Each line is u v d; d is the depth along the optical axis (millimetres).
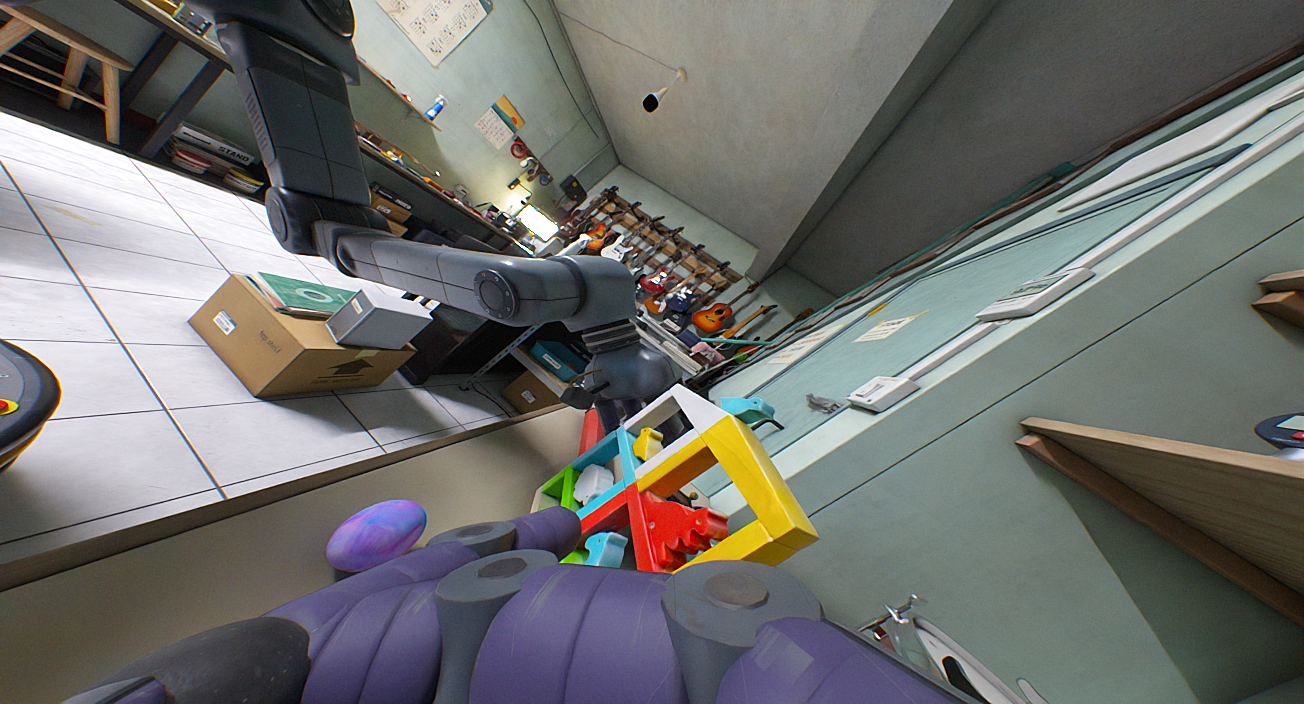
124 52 1371
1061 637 325
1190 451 224
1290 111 393
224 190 1570
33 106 1188
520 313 203
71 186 986
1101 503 325
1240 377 308
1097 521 325
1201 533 296
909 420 369
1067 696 321
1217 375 312
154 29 1368
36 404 400
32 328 625
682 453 157
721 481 518
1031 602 333
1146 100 891
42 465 489
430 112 2148
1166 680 306
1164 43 796
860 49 940
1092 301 338
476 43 2070
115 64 1176
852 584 371
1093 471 316
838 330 1052
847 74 1022
